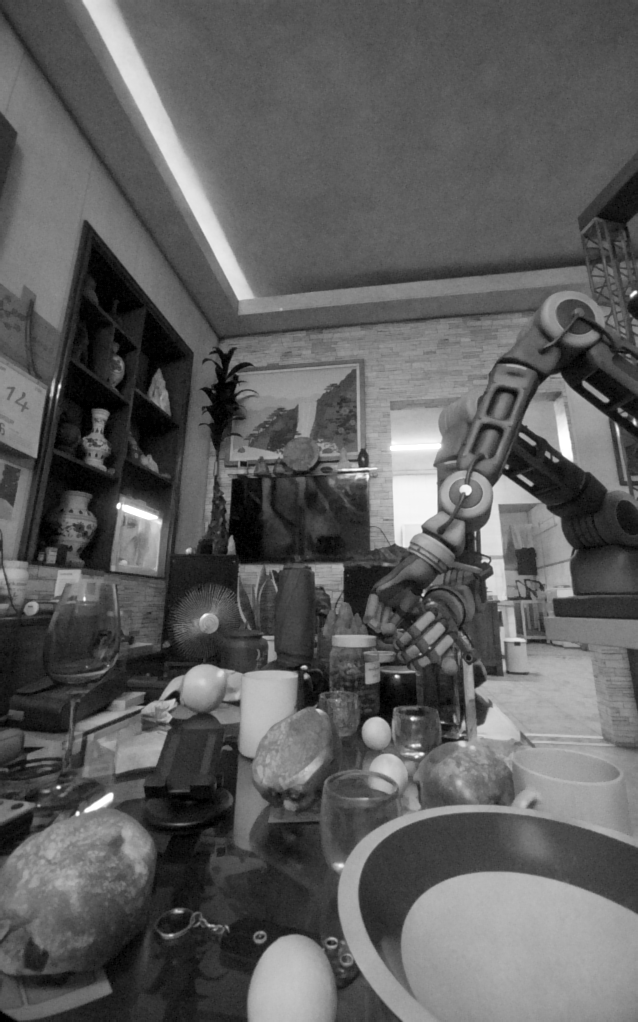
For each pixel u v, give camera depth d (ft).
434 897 0.782
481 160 7.532
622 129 7.030
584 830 0.857
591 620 2.522
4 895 0.816
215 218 8.702
